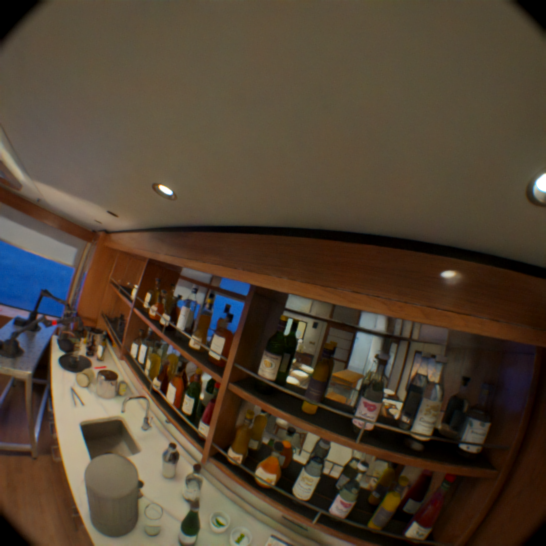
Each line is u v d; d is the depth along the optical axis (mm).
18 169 338
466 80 57
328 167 223
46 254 1340
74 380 757
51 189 559
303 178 261
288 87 128
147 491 399
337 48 81
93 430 583
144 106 160
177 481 523
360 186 235
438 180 163
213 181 328
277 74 116
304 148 203
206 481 590
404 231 293
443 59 54
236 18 67
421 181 178
